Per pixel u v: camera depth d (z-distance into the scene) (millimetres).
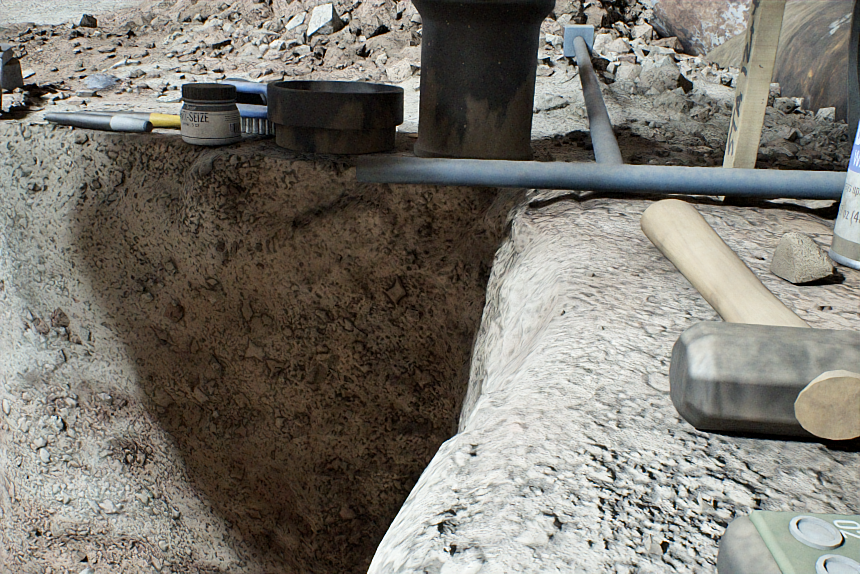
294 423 1132
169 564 1357
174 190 1129
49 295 1251
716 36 2439
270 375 1121
